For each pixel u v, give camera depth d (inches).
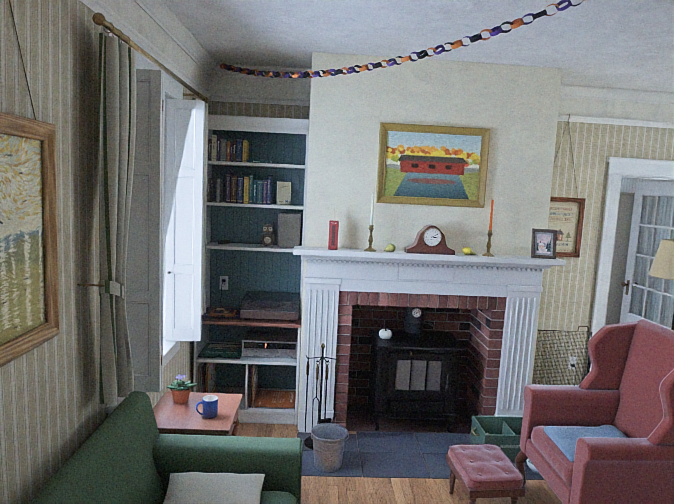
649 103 163.05
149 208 89.95
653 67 132.52
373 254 136.16
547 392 119.48
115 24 84.08
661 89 157.43
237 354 152.40
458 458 114.28
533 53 126.59
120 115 77.94
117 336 80.18
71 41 70.22
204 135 132.17
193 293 124.53
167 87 112.87
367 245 143.34
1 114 53.73
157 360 93.48
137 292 91.74
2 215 56.11
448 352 147.08
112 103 74.64
